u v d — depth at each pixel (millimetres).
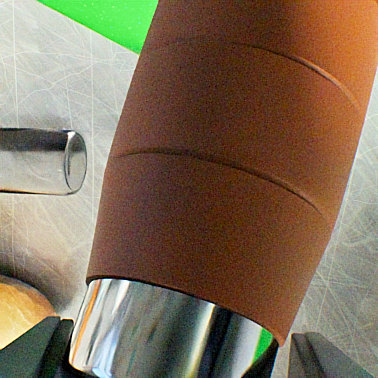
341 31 104
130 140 104
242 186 95
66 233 525
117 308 95
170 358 90
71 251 535
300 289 99
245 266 93
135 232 97
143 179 99
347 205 437
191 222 94
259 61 100
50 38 428
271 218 95
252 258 94
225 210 94
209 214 94
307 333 112
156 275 94
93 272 102
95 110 450
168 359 90
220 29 103
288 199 96
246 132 96
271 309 95
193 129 98
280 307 96
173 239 94
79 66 434
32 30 428
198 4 107
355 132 106
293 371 109
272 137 97
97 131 460
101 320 96
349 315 491
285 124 97
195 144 97
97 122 455
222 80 99
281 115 98
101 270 100
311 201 98
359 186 426
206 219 94
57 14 417
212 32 103
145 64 110
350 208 438
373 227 441
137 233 97
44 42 431
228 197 94
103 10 329
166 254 94
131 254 97
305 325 510
